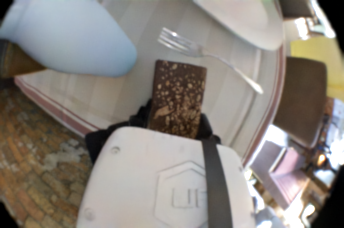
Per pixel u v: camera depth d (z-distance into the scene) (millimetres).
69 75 130
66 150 557
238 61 129
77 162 528
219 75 135
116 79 136
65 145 586
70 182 370
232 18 102
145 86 139
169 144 60
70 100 139
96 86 137
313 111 127
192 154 57
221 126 154
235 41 121
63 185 316
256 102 144
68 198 268
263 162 911
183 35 122
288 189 403
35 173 218
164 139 63
